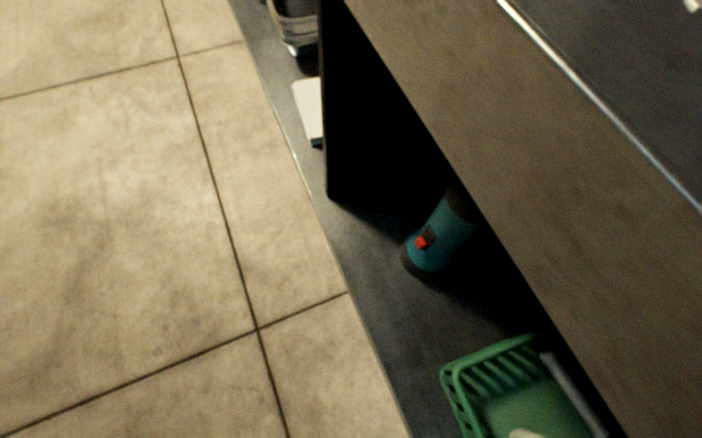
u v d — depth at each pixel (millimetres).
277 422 423
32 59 681
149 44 712
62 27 725
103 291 486
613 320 59
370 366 455
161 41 717
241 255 516
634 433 63
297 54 556
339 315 483
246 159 593
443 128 89
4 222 526
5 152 582
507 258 425
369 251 422
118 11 754
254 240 528
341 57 247
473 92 73
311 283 501
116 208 544
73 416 418
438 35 77
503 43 61
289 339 466
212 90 661
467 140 81
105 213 539
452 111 82
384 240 430
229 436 415
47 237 518
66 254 508
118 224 532
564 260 65
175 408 426
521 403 352
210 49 711
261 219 544
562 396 356
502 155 71
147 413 422
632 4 59
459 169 88
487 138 74
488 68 66
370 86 288
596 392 359
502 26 60
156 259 509
